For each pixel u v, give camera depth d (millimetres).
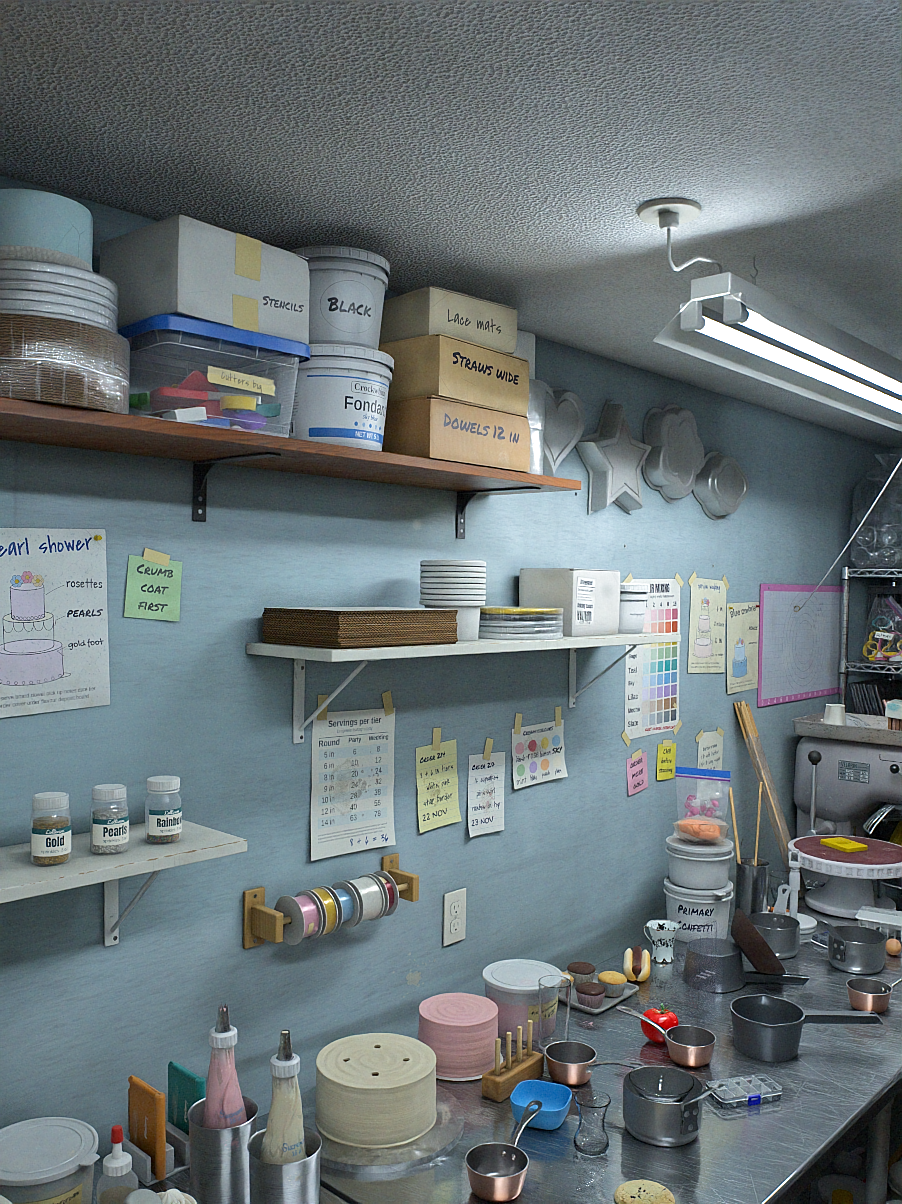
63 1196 1362
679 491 2789
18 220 1280
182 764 1711
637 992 2299
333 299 1674
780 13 1013
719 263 1683
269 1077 1861
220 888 1773
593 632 2284
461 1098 1805
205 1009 1755
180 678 1705
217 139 1338
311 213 1610
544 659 2440
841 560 3762
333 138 1333
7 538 1480
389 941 2082
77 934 1577
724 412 3069
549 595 2263
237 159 1403
